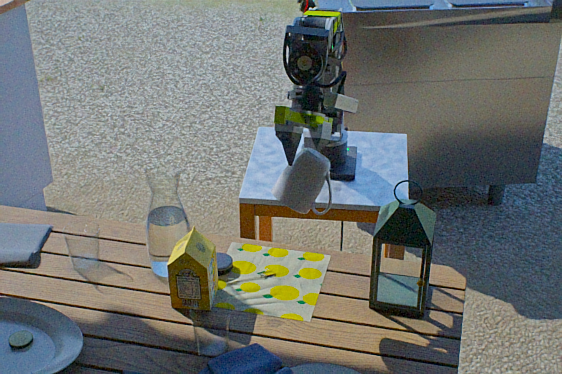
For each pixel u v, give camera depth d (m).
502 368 2.611
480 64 3.031
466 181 3.281
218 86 4.306
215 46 4.738
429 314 1.710
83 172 3.600
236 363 1.571
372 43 2.958
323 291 1.772
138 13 5.177
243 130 3.912
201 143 3.810
